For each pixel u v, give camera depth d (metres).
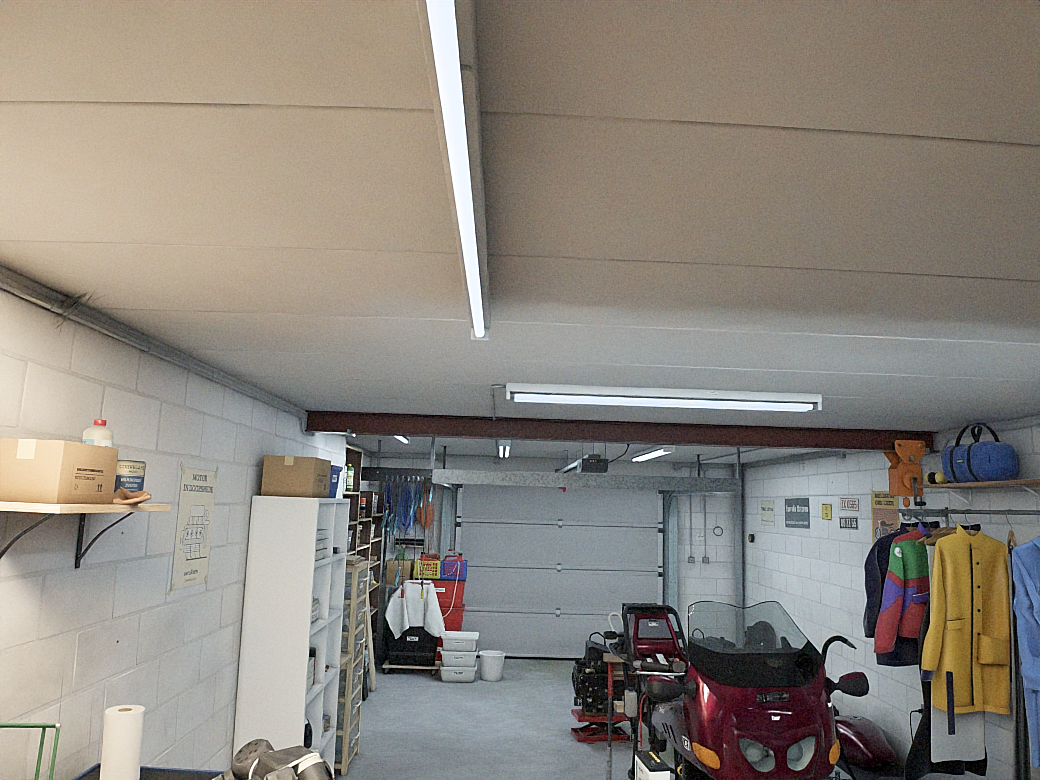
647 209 1.327
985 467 3.873
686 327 2.190
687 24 0.805
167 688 2.761
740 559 8.437
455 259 1.641
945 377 2.839
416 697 6.486
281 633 3.566
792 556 7.075
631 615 4.216
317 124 1.055
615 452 7.456
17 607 1.856
